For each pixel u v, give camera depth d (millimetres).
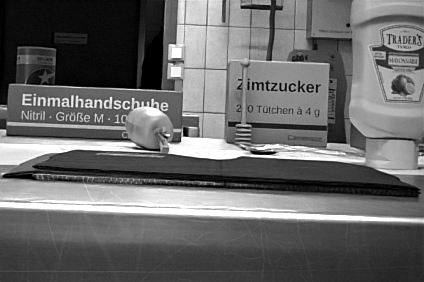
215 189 381
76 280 302
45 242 303
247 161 506
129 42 7345
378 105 580
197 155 659
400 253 306
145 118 699
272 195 364
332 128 1216
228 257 304
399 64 583
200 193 360
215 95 3412
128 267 303
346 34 3329
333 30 3328
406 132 579
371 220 307
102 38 7341
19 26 7328
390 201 359
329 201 349
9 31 7323
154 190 365
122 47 7341
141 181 389
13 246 302
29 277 302
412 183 466
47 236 303
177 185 390
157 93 919
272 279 304
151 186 383
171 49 3406
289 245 305
